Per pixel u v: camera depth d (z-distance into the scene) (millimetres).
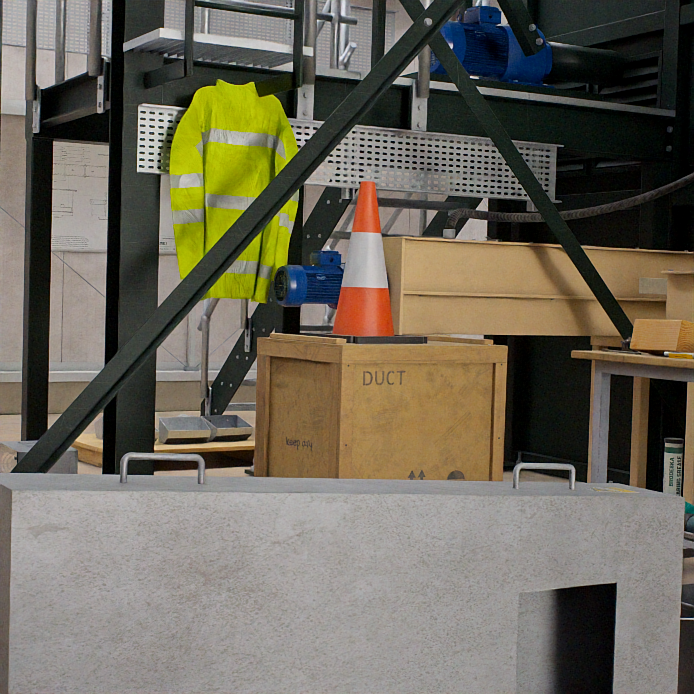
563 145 5874
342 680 2359
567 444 7173
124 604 2153
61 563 2099
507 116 5873
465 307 5279
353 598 2361
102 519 2128
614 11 6858
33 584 2079
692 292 5171
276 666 2294
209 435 7258
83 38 9278
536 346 7412
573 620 2863
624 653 2674
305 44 5251
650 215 6268
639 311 5715
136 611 2164
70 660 2114
